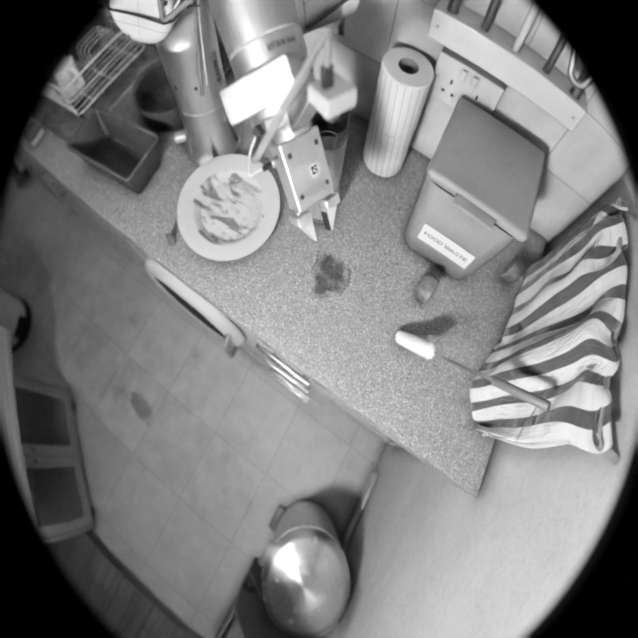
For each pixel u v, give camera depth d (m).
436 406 0.609
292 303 0.652
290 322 0.640
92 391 1.429
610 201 0.528
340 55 0.704
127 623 1.148
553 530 0.366
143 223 0.685
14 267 1.581
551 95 0.453
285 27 0.308
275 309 0.646
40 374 1.428
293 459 1.409
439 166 0.501
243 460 1.395
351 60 0.699
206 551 1.276
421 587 0.607
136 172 0.656
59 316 1.521
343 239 0.702
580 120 0.447
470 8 0.478
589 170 0.548
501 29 0.469
